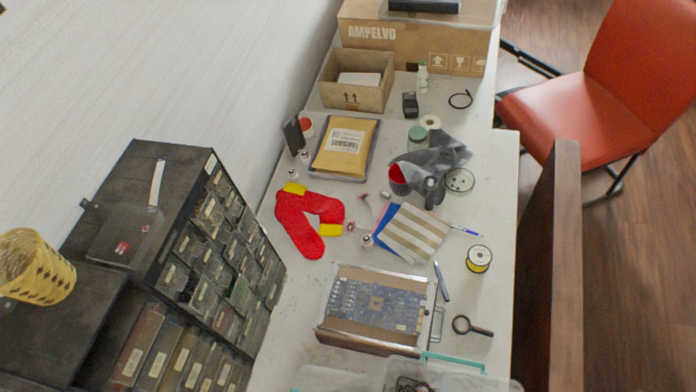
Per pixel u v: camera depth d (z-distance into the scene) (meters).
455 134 1.444
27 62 0.594
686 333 1.689
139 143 0.801
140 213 0.706
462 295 1.129
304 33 1.582
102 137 0.743
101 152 0.746
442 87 1.607
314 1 1.634
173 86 0.909
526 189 2.158
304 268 1.227
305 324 1.134
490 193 1.297
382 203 1.321
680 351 1.655
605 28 1.755
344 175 1.377
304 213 1.334
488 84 1.589
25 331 0.566
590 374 1.649
